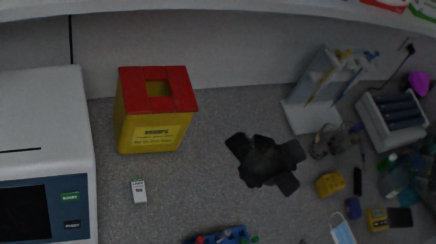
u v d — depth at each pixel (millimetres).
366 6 456
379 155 938
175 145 866
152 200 831
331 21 804
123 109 757
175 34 795
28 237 629
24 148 571
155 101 739
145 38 793
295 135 941
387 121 908
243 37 833
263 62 936
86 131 592
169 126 785
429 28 480
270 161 898
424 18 489
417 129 942
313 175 887
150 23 754
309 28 825
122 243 779
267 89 1019
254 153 906
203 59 890
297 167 896
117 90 815
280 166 893
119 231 792
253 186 860
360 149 943
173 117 755
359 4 454
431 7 457
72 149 575
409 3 489
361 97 970
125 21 738
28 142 576
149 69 780
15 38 724
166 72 780
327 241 796
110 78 900
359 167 910
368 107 943
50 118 600
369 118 946
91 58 823
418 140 949
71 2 380
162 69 782
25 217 603
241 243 696
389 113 911
